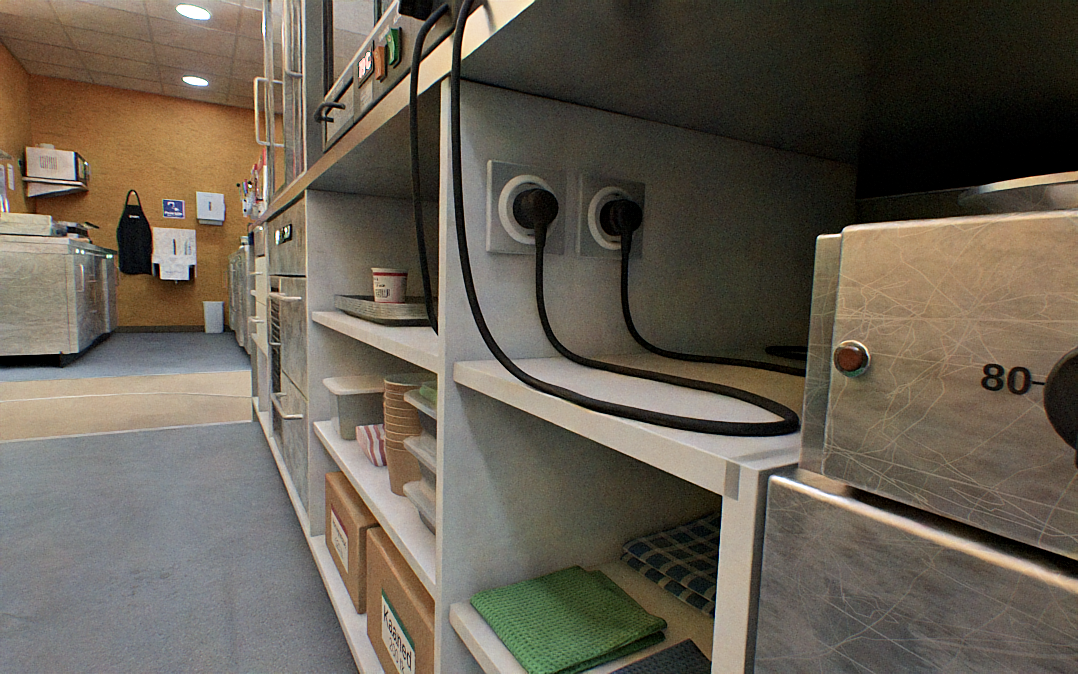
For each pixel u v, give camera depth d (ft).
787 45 1.386
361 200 4.102
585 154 1.923
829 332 0.775
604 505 2.123
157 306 21.348
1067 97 1.684
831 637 0.698
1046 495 0.520
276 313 6.035
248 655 3.451
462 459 1.814
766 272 2.434
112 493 5.889
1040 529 0.525
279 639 3.611
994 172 2.215
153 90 20.326
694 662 1.529
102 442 7.615
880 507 0.658
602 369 1.666
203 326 22.141
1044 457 0.521
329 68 3.292
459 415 1.792
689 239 2.196
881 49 1.392
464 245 1.457
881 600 0.645
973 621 0.567
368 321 3.262
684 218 2.172
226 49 16.392
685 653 1.554
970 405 0.571
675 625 1.762
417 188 1.719
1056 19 1.215
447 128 1.679
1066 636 0.505
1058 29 1.260
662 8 1.221
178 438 7.903
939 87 1.634
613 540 2.163
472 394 1.807
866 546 0.658
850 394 0.677
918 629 0.612
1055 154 2.055
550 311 1.919
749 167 2.318
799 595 0.735
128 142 20.415
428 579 2.011
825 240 0.776
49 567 4.397
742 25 1.288
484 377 1.565
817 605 0.714
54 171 18.236
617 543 2.175
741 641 0.826
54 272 12.950
